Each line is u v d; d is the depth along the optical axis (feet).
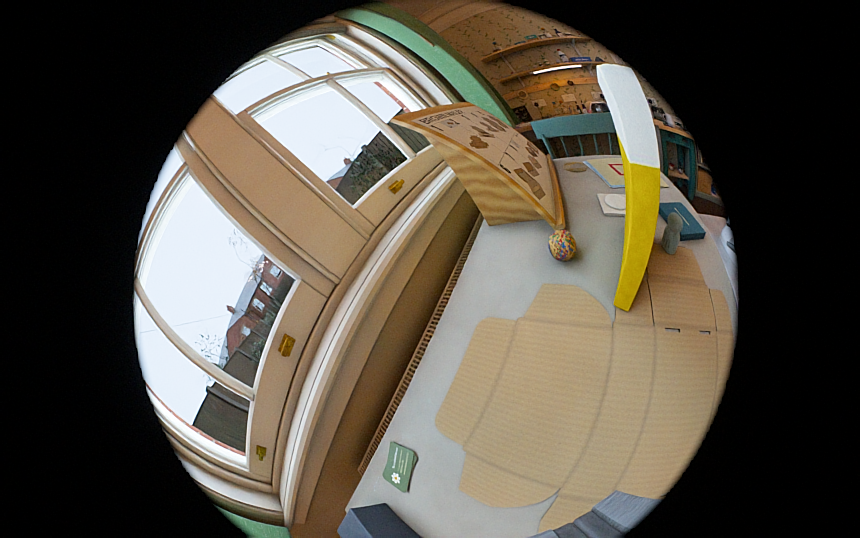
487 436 0.522
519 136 1.104
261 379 0.739
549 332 0.615
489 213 1.145
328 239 1.095
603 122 0.489
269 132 0.456
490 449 0.478
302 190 0.860
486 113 1.028
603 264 0.562
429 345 0.989
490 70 1.773
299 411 0.797
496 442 0.486
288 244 0.873
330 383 0.818
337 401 0.911
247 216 0.607
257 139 0.387
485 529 0.209
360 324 0.986
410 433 0.718
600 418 0.298
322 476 0.711
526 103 2.541
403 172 1.533
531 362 0.601
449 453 0.556
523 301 0.780
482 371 0.712
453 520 0.294
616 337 0.399
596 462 0.200
